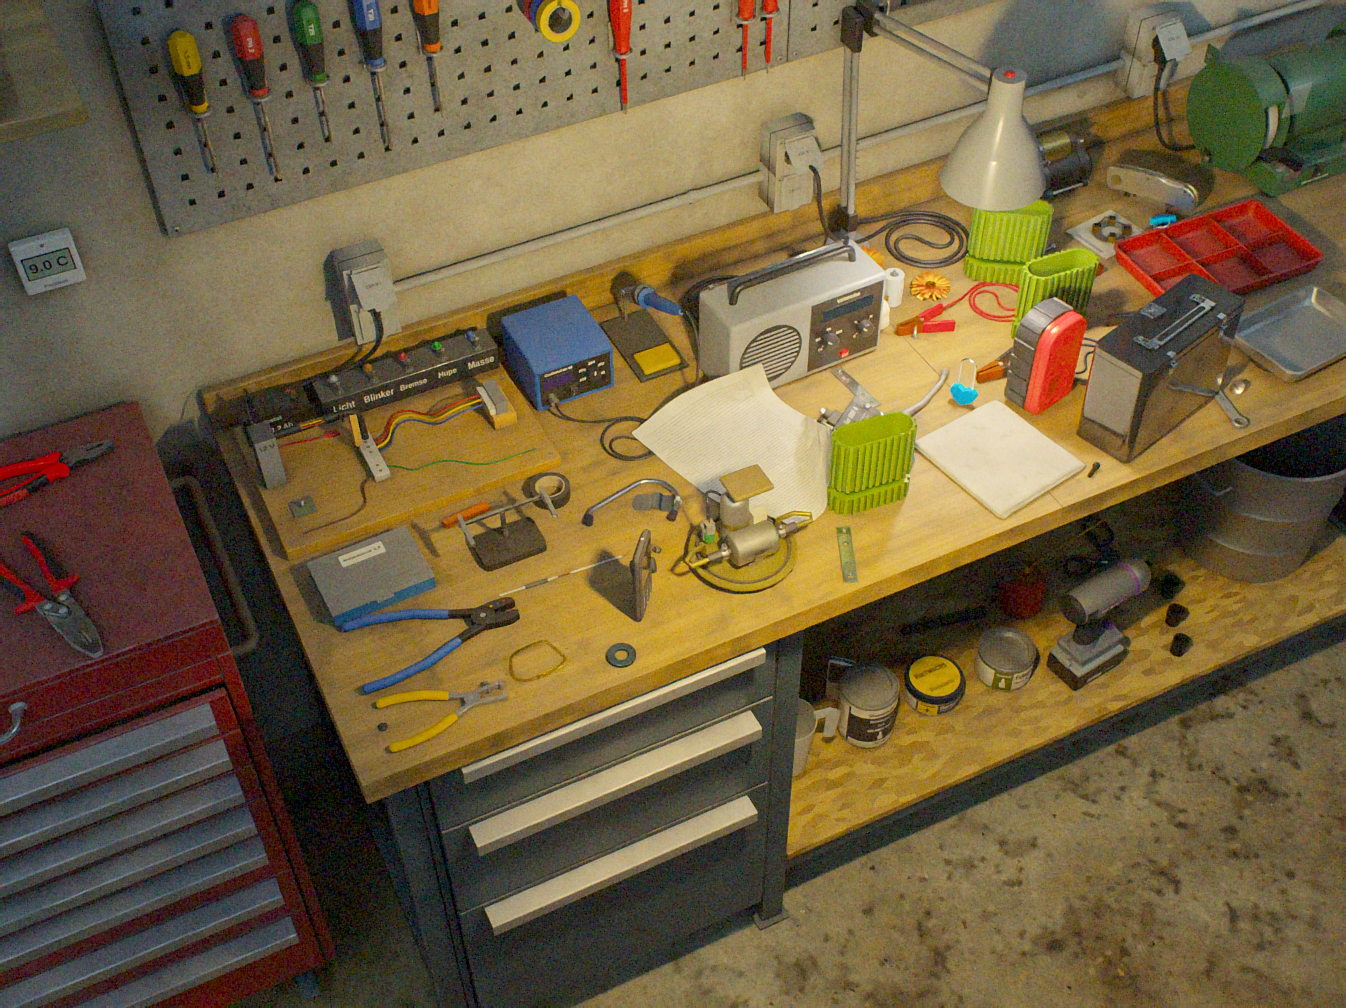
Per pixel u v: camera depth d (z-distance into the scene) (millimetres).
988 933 2648
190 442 2277
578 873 2230
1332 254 2458
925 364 2312
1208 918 2655
